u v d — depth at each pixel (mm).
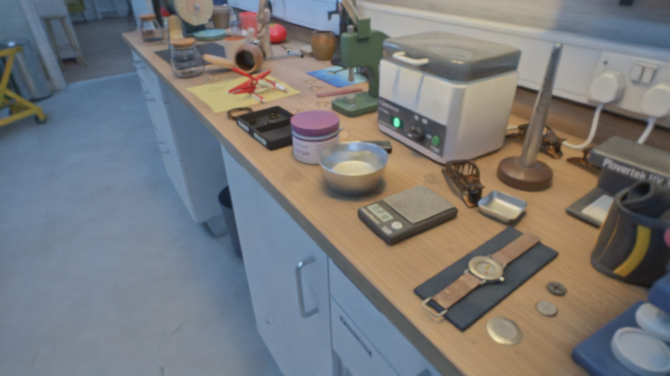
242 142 793
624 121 695
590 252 490
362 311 558
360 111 888
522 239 500
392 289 447
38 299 1631
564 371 356
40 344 1442
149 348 1417
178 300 1609
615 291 435
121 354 1399
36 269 1788
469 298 425
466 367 363
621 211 418
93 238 1971
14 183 2468
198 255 1841
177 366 1353
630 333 363
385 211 549
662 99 590
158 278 1719
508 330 393
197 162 1747
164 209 2175
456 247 505
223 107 967
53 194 2342
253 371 1330
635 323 380
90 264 1807
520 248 485
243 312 1547
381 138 791
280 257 826
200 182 1798
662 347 348
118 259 1832
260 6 1265
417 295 438
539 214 560
